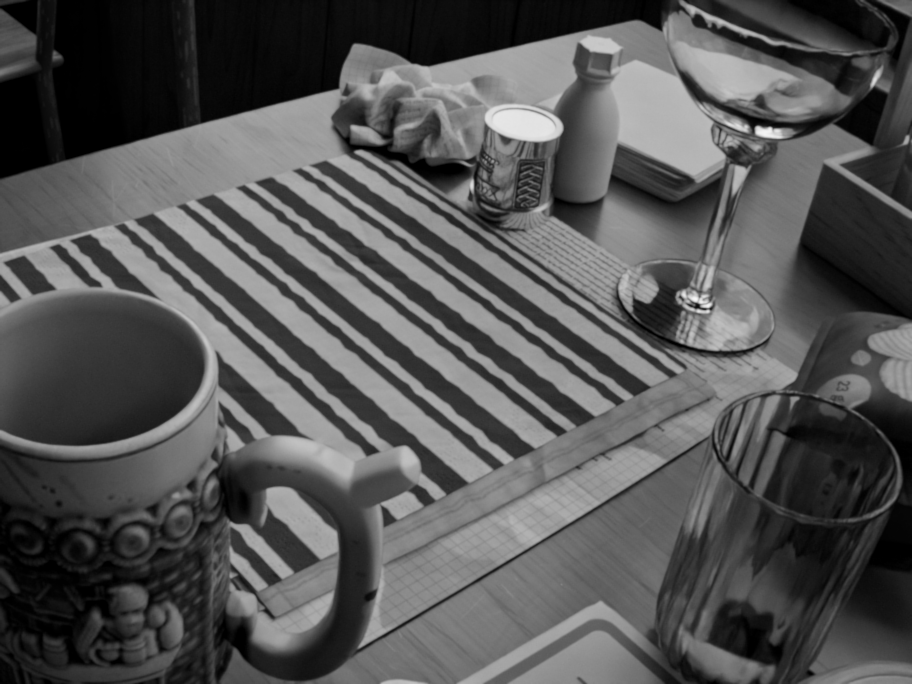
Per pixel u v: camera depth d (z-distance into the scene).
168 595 0.347
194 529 0.341
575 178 0.705
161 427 0.319
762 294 0.665
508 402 0.560
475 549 0.492
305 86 1.450
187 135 0.734
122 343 0.373
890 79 0.889
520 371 0.579
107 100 1.887
